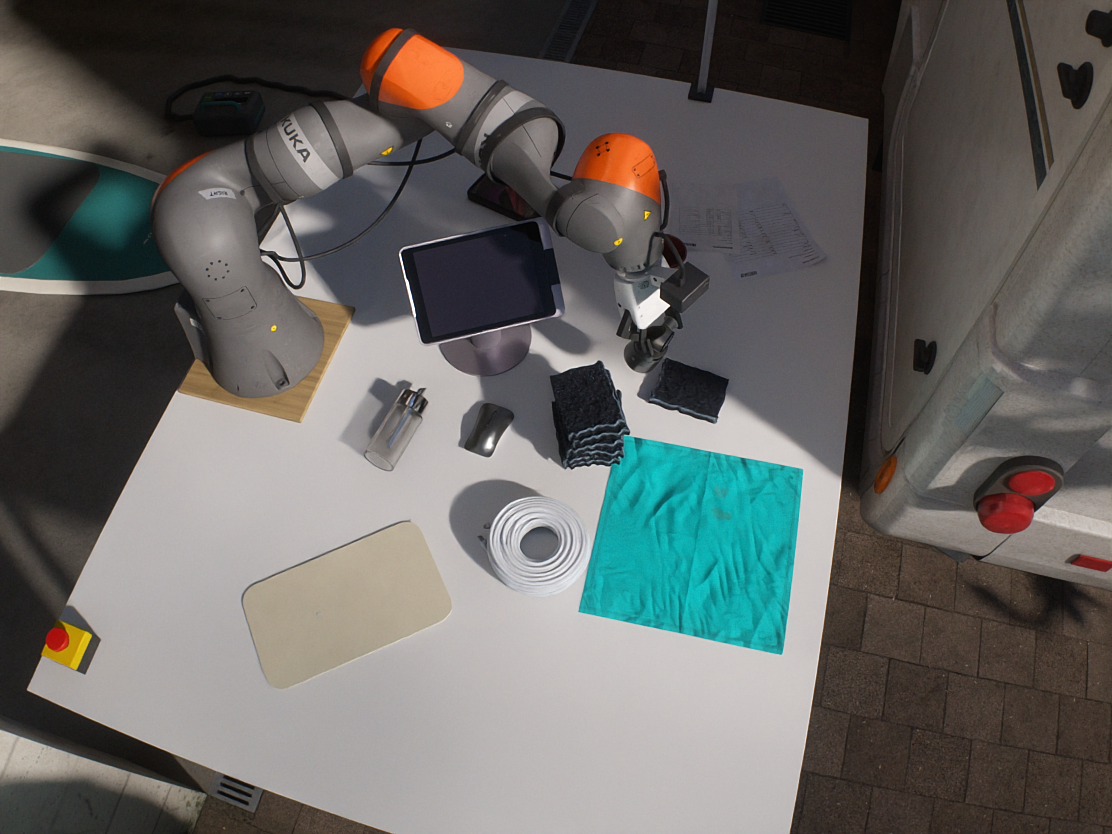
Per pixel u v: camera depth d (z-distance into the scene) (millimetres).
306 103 3123
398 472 1506
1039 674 1958
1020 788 1813
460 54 2136
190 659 1330
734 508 1458
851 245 1769
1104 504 1281
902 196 1941
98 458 2331
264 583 1396
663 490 1478
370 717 1284
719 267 1739
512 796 1220
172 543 1439
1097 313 937
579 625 1358
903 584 2100
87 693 1296
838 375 1597
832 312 1676
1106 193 803
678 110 2001
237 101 2973
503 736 1267
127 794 1507
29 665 2009
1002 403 1092
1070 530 1325
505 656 1333
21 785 1179
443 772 1239
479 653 1336
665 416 1557
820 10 3423
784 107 2009
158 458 1528
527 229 1479
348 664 1328
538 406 1572
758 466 1499
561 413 1424
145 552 1430
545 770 1240
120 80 3282
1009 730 1890
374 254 1774
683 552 1418
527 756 1251
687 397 1559
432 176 1893
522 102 1207
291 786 1227
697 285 1244
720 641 1337
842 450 1513
